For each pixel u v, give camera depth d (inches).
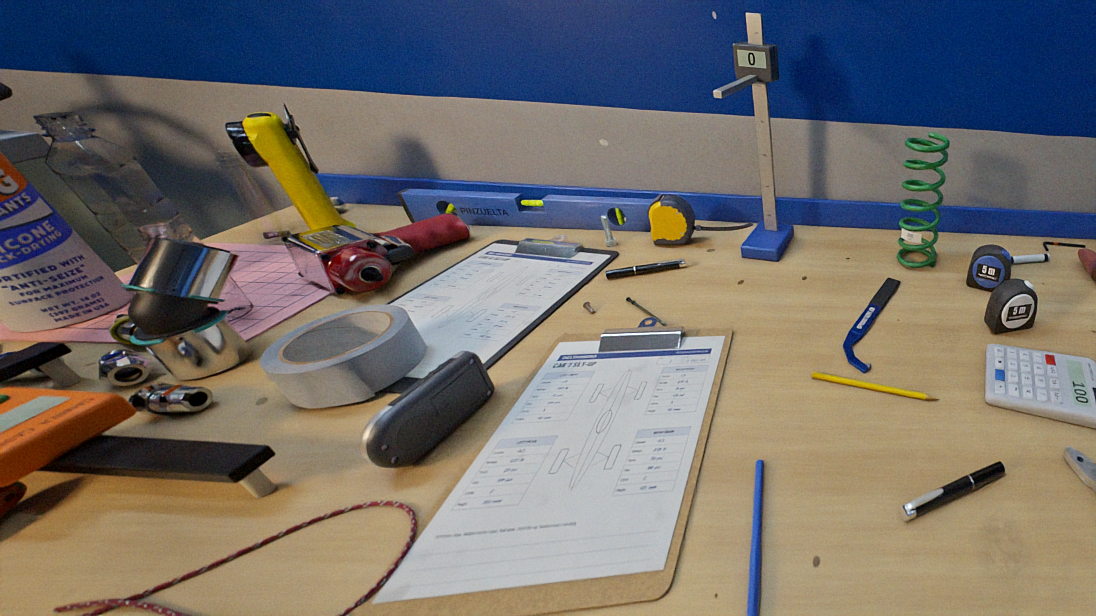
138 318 17.33
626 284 26.54
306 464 16.06
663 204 28.90
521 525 14.67
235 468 14.04
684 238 30.22
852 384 20.93
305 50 27.98
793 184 33.45
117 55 27.76
